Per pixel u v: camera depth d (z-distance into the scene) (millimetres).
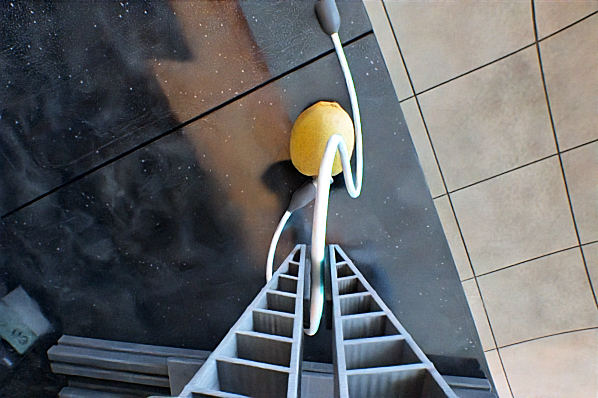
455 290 346
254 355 94
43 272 400
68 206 365
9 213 379
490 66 1063
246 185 334
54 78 319
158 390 434
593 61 1036
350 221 334
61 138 339
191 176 337
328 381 359
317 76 293
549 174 1153
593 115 1081
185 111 316
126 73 310
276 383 82
